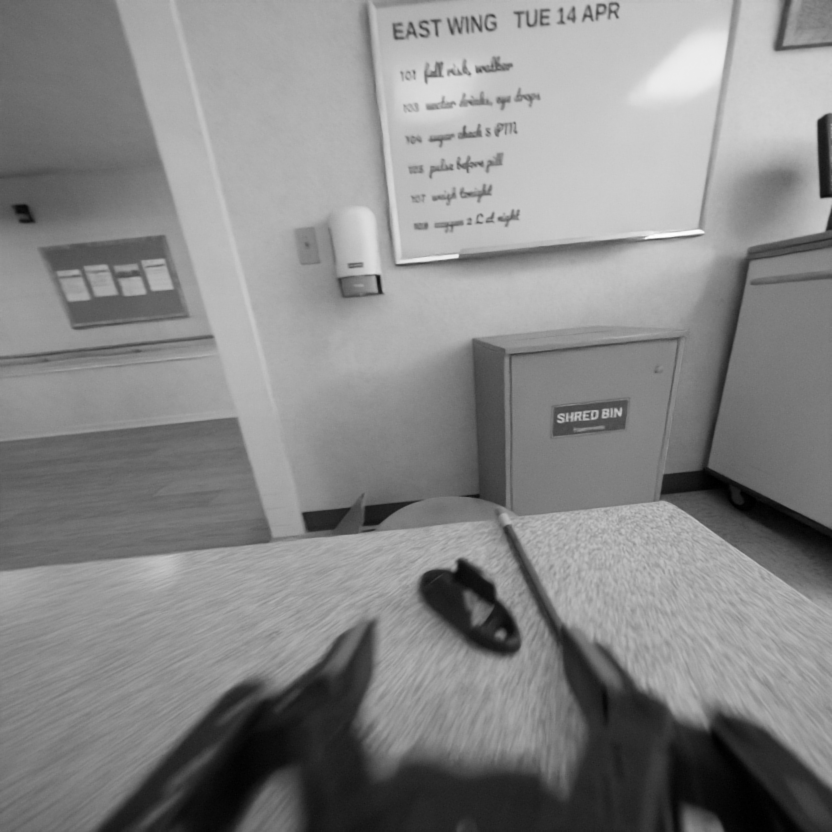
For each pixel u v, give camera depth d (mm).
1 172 2697
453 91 958
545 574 195
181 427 3325
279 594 200
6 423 3462
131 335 3235
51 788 122
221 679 154
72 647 179
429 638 164
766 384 1087
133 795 62
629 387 848
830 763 108
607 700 90
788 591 169
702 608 165
